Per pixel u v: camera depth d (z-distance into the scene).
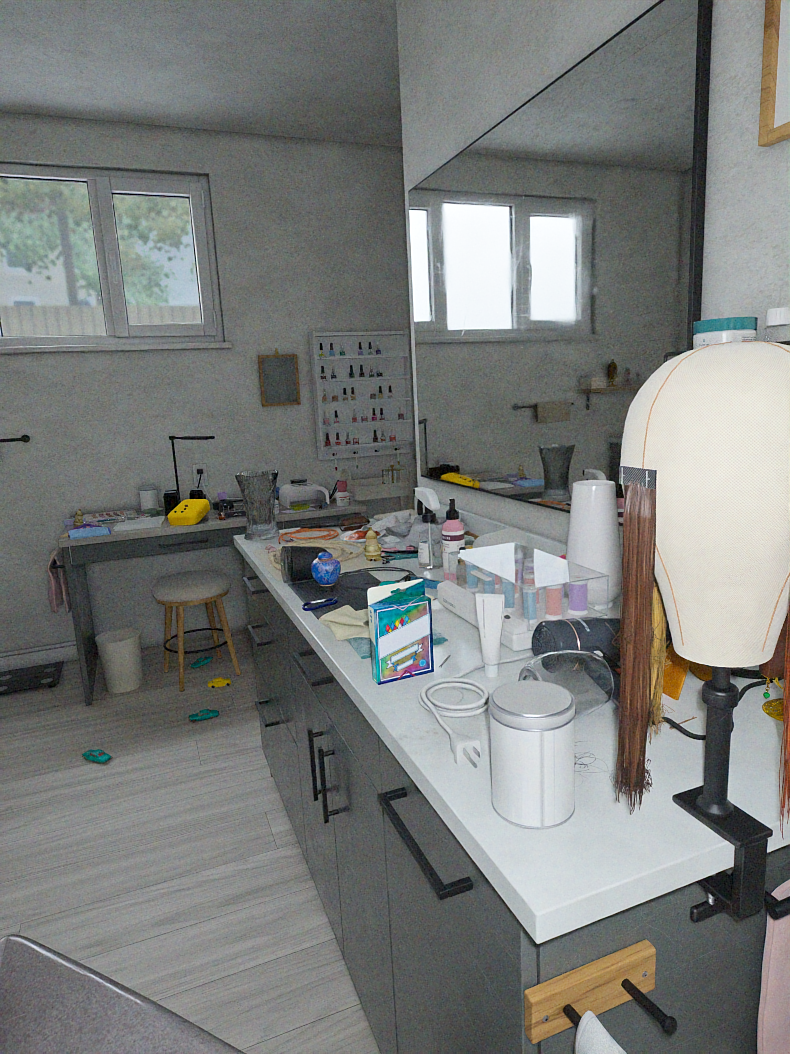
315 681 1.214
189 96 2.952
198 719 2.749
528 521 1.715
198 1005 1.463
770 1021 0.775
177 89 2.880
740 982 0.779
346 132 3.451
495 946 0.701
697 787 0.701
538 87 1.467
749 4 0.984
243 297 3.515
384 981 1.142
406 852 0.944
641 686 0.587
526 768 0.651
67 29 2.380
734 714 0.866
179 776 2.359
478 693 0.954
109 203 3.239
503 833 0.659
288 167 3.492
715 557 0.550
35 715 2.883
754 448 0.511
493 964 0.711
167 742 2.598
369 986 1.248
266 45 2.556
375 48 2.620
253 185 3.443
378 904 1.119
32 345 3.237
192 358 3.472
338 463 3.855
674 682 0.924
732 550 0.542
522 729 0.642
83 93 2.873
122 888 1.828
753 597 0.565
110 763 2.467
